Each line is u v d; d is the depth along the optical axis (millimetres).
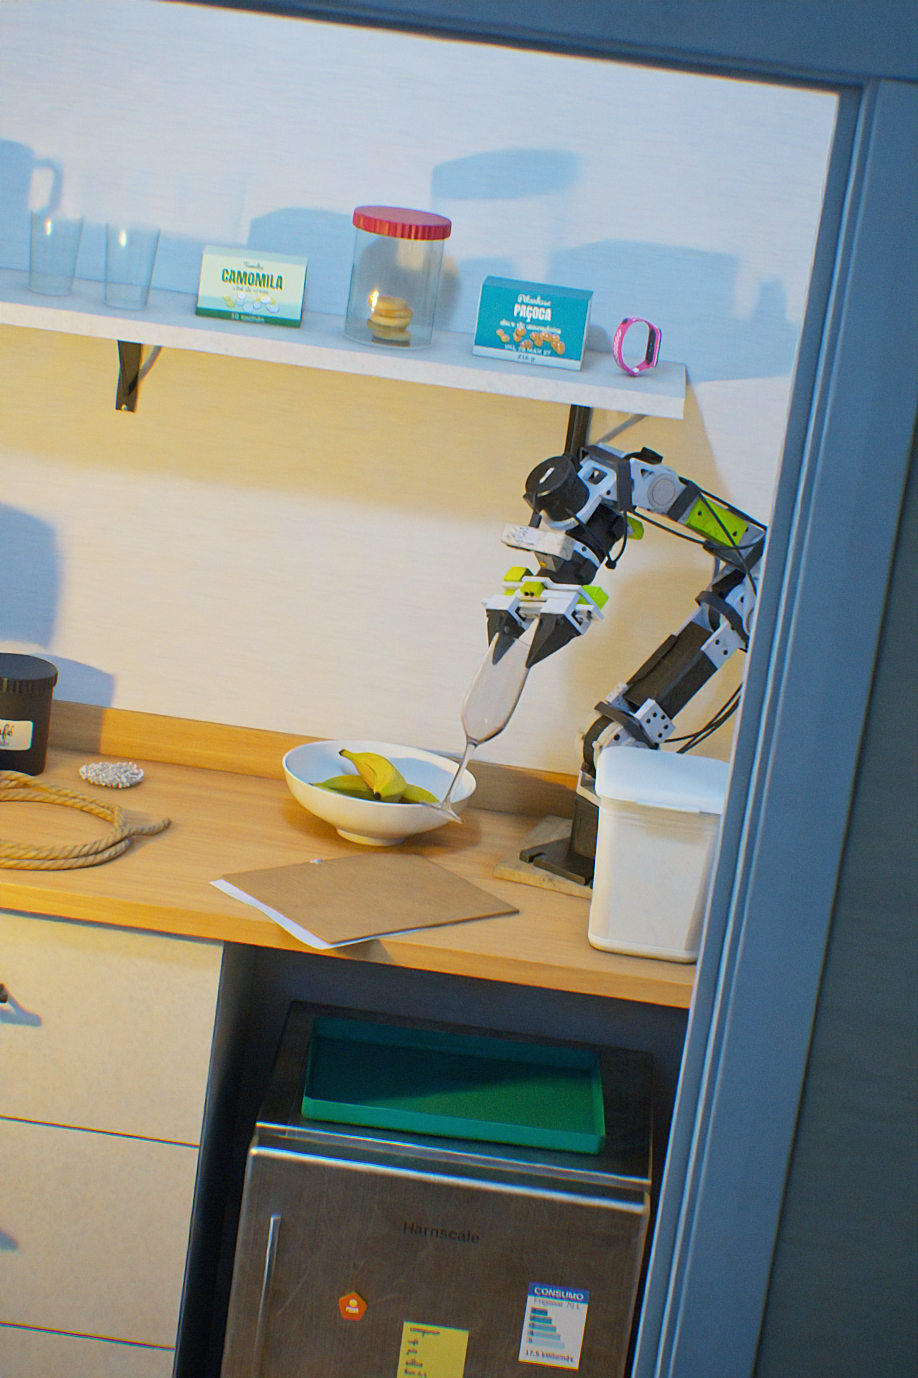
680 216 4183
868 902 2064
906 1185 2112
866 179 1940
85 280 4241
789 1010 2071
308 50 4159
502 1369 4034
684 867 3909
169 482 4316
